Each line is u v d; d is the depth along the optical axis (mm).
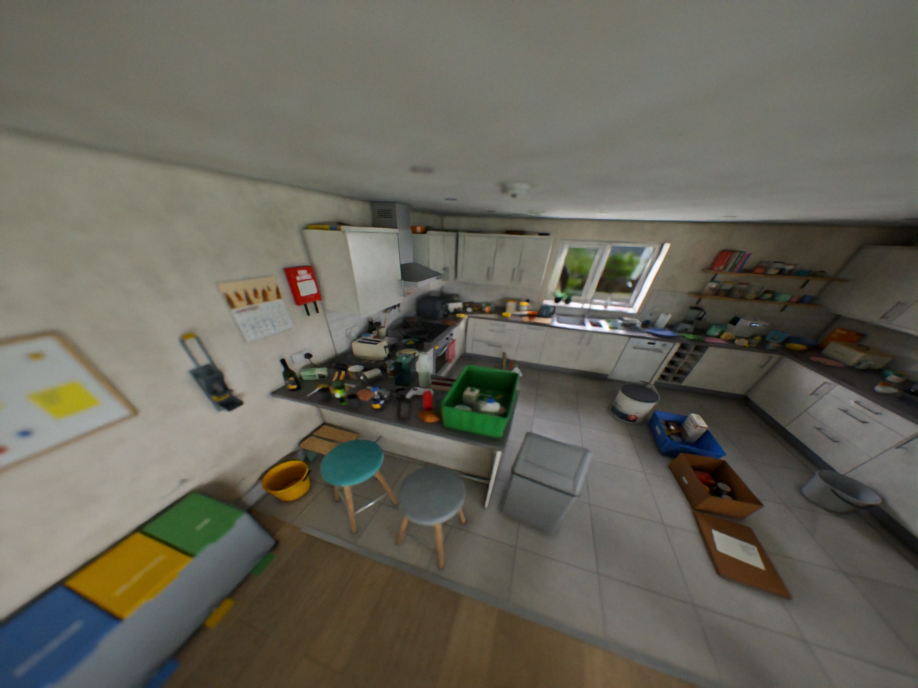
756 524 1738
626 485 1978
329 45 335
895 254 2218
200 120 594
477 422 1322
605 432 2515
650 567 1485
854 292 2441
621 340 3056
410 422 1455
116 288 964
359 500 1788
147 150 863
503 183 1164
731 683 1103
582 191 1280
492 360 3832
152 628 1006
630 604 1330
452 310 3476
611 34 298
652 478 2045
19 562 907
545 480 1376
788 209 1597
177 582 1051
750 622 1284
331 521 1652
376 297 1951
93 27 320
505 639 1198
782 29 282
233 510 1262
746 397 3193
